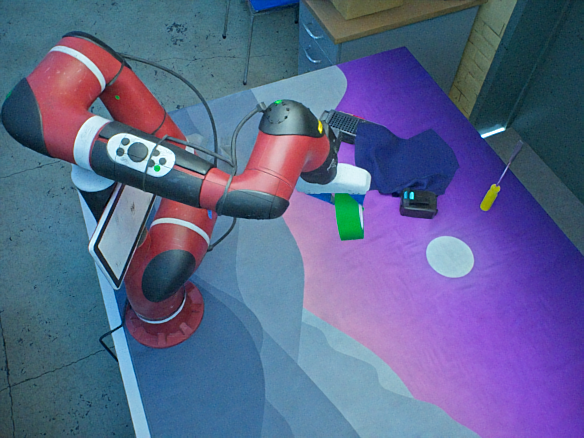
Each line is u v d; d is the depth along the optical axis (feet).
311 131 2.624
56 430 6.177
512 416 4.073
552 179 8.459
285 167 2.545
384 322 4.504
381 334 4.442
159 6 11.007
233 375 4.224
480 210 5.200
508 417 4.068
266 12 8.649
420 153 5.610
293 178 2.589
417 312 4.562
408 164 5.519
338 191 3.232
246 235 4.991
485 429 4.015
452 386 4.199
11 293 7.180
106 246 2.956
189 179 2.512
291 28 10.644
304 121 2.585
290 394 4.144
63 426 6.203
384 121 5.887
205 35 10.473
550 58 7.780
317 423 4.022
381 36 7.029
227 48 10.251
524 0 6.738
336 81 6.258
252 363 4.282
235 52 10.185
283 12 10.950
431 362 4.309
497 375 4.255
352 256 4.876
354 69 6.387
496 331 4.472
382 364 4.293
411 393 4.162
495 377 4.246
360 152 5.562
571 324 4.519
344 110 5.978
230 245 4.925
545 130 8.365
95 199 2.892
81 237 7.713
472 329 4.480
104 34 10.444
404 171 5.464
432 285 4.715
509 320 4.532
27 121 2.591
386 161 5.527
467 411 4.089
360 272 4.780
